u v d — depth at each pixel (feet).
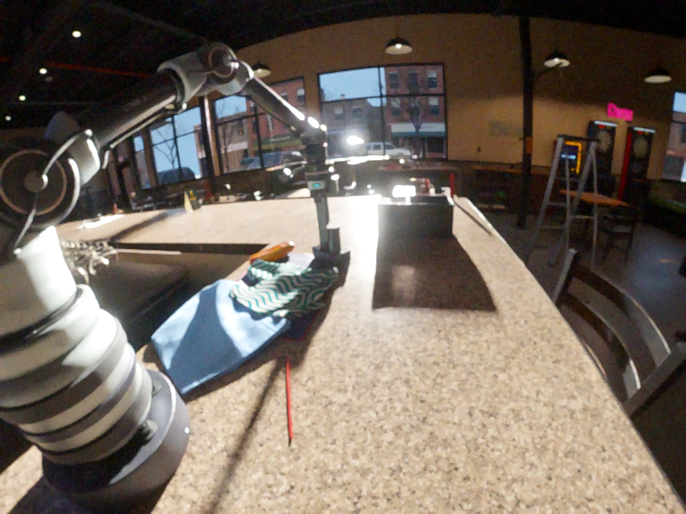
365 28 14.387
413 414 0.855
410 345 1.215
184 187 23.410
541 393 0.808
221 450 0.732
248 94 1.185
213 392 0.986
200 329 1.337
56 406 0.381
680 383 2.936
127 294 2.604
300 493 0.604
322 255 2.174
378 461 0.696
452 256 2.114
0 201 0.324
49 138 0.414
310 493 0.604
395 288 1.728
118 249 3.695
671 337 4.015
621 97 11.101
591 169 13.376
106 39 11.271
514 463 0.592
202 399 0.945
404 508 0.540
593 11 9.449
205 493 0.576
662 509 0.311
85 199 24.395
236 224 3.685
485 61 13.378
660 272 6.812
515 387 0.871
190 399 0.939
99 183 26.149
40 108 16.099
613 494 0.399
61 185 0.446
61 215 0.462
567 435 0.616
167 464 0.603
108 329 0.599
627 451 0.484
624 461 0.463
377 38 14.539
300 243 2.682
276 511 0.547
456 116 15.542
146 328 2.764
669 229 10.669
